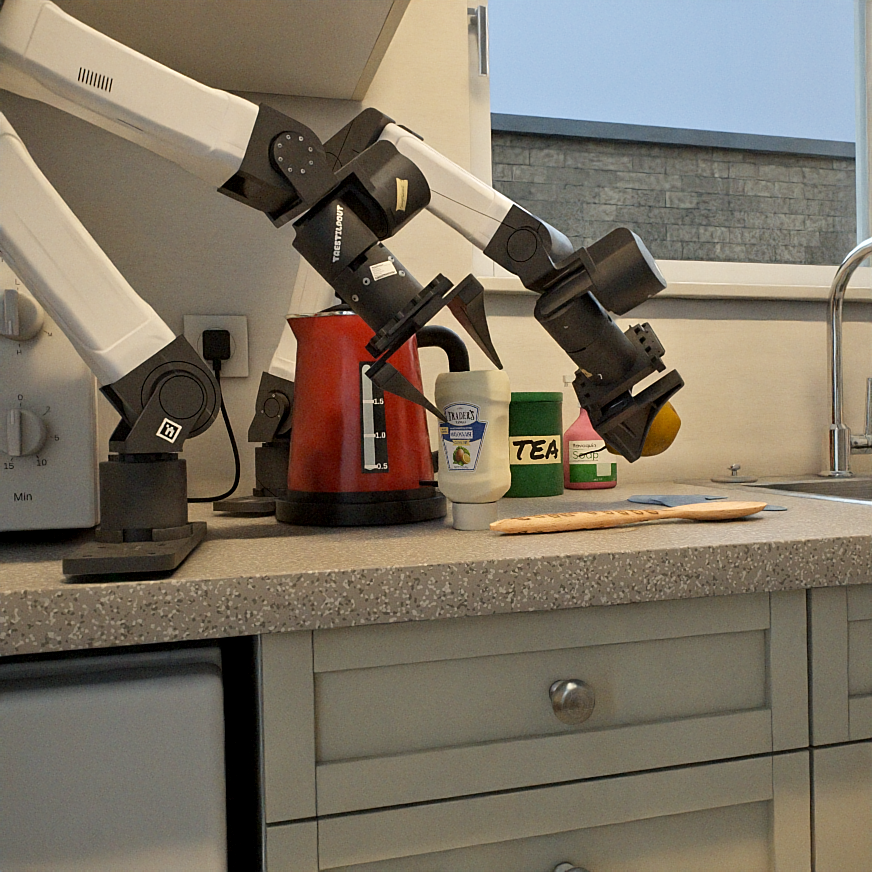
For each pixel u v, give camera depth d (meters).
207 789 0.583
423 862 0.640
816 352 1.411
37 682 0.578
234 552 0.662
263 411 0.978
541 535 0.725
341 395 0.833
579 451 1.198
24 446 0.692
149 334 0.609
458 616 0.596
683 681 0.697
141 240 1.130
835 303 1.319
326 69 1.094
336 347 0.839
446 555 0.625
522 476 1.095
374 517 0.814
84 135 1.110
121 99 0.609
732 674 0.710
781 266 1.611
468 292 0.679
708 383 1.357
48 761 0.557
